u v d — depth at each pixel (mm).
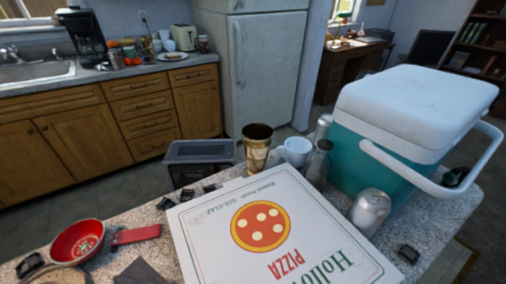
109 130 1581
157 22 1894
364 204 440
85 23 1322
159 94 1642
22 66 1468
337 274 396
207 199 530
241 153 2136
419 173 427
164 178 1856
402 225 526
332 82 2795
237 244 439
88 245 469
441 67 3168
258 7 1532
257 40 1668
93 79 1344
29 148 1372
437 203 579
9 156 1336
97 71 1397
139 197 1691
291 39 1844
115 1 1670
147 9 1806
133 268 440
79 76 1322
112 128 1584
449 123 368
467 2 2930
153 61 1583
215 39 1755
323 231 464
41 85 1224
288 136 2380
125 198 1682
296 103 2335
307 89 2134
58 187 1596
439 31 2857
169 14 1912
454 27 3117
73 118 1416
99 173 1713
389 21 3777
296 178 590
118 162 1752
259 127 618
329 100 2977
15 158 1358
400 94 461
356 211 462
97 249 442
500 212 1613
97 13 1649
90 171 1665
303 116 2341
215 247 434
